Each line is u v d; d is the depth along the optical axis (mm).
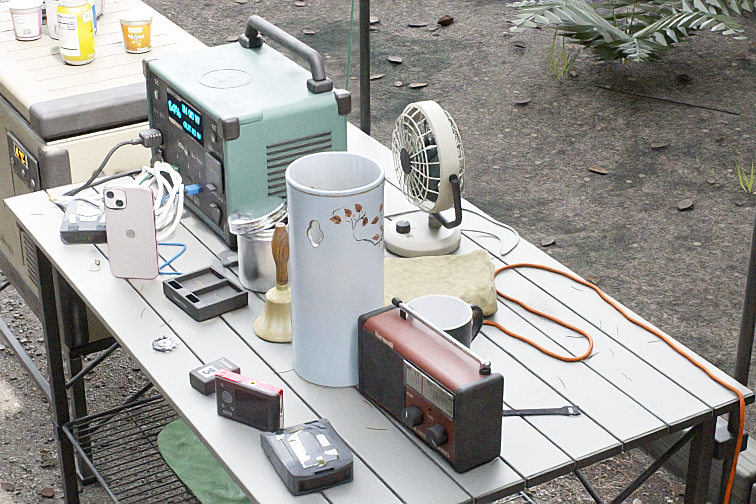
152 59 2337
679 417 1813
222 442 1768
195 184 2270
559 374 1902
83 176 2588
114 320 2029
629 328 2006
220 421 1808
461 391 1657
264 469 1719
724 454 1923
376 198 1778
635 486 1873
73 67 2705
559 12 4368
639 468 2930
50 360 2489
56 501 2840
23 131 2623
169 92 2285
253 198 2192
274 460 1703
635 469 2927
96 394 3177
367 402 1845
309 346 1857
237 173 2160
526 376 1899
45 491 2863
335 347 1845
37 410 3122
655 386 1876
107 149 2591
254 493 1678
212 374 1864
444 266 2099
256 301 2076
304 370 1881
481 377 1682
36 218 2316
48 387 3015
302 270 1812
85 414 2818
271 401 1759
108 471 2927
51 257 2201
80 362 2765
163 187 2419
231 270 2165
